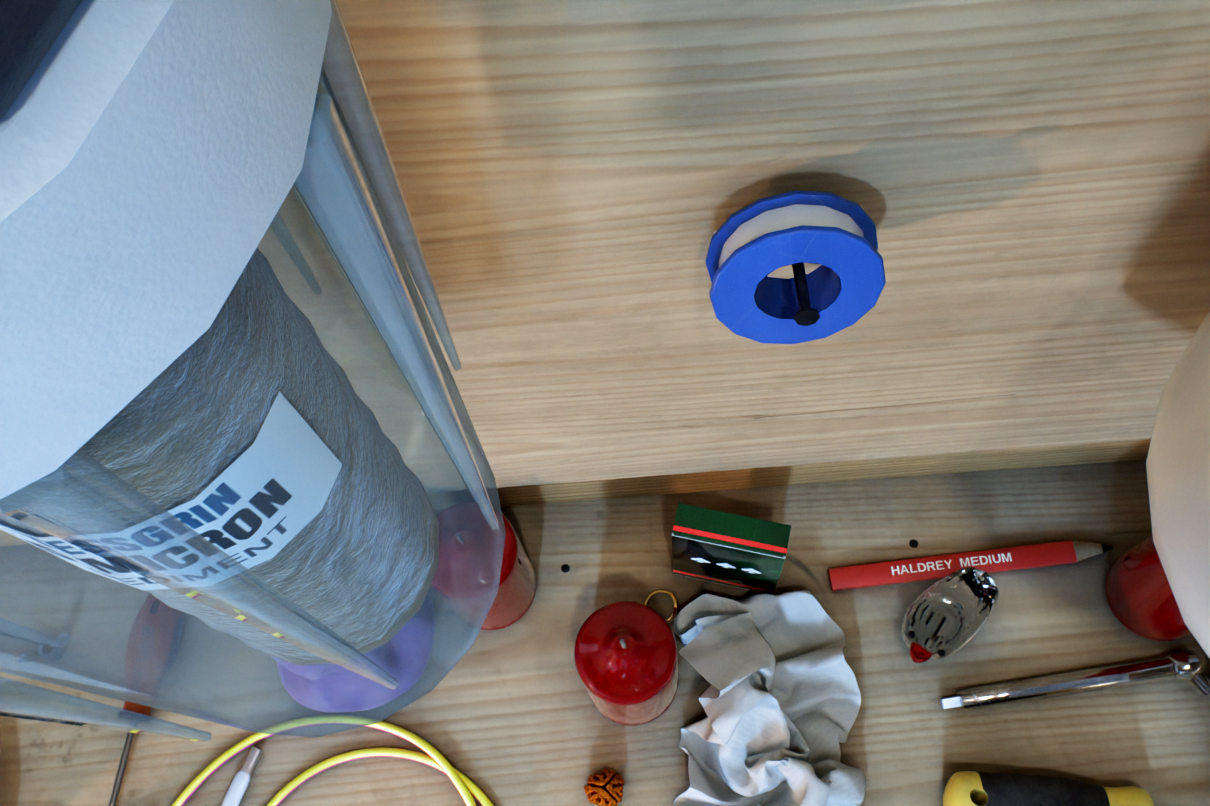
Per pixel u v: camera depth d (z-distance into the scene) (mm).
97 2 95
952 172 380
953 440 626
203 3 101
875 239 384
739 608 708
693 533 649
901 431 608
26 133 92
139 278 107
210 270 117
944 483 746
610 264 422
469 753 707
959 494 743
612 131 347
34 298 99
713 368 516
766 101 338
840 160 369
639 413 561
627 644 613
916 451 639
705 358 505
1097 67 335
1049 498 739
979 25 315
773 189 382
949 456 714
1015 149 370
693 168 368
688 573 725
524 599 708
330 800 703
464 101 330
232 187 115
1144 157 380
